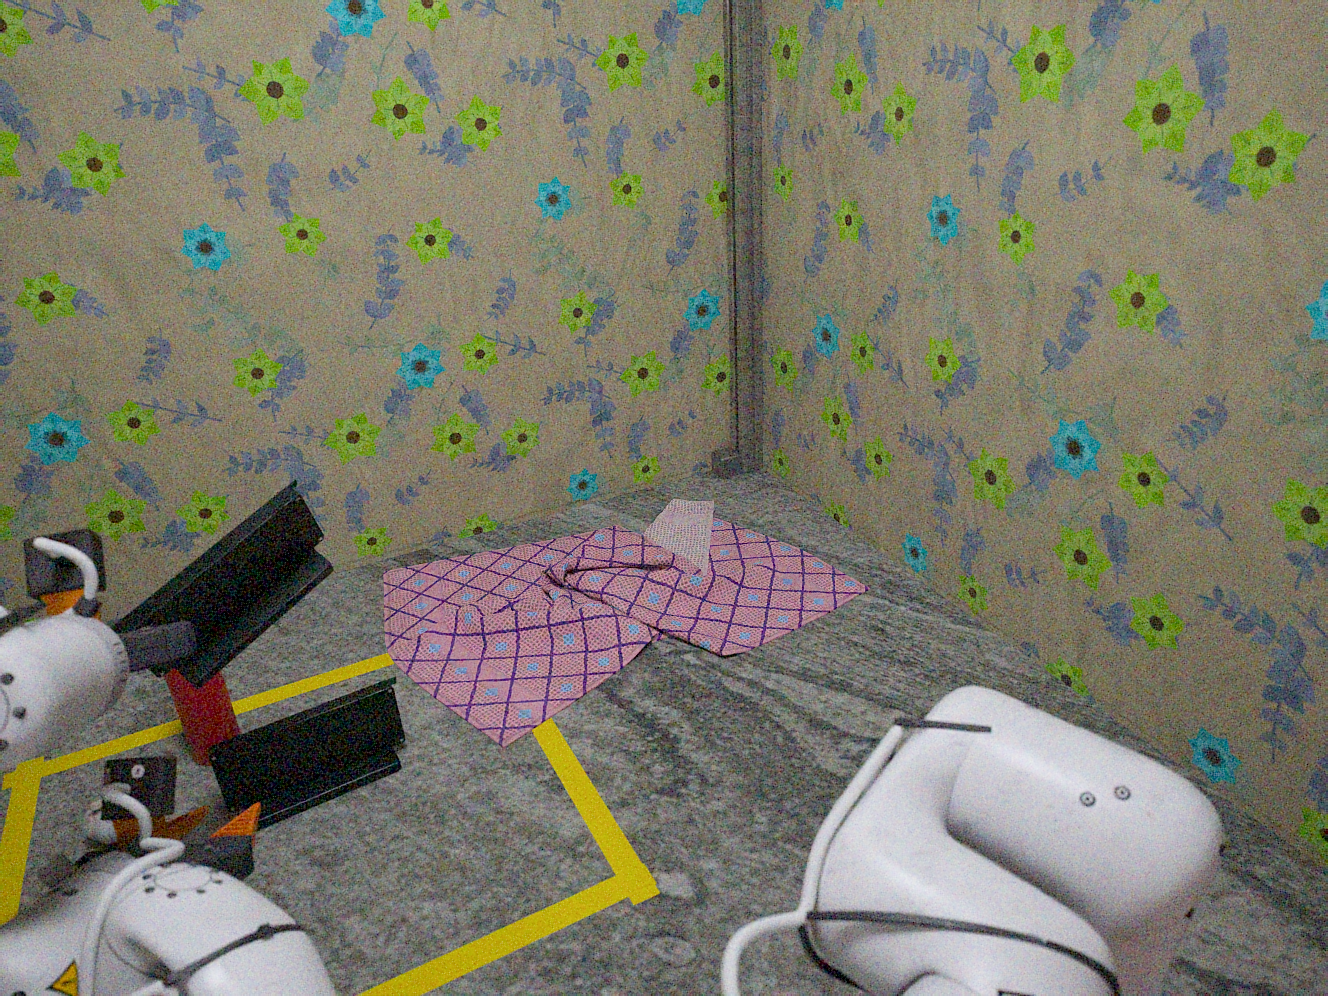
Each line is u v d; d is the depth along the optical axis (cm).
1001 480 110.1
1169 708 96.3
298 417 127.2
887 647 116.6
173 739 108.1
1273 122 73.1
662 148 135.1
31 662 51.1
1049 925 47.2
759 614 123.7
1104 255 89.8
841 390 134.9
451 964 80.9
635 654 116.9
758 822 93.1
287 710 111.6
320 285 121.7
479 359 135.4
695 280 146.0
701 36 131.1
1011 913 47.6
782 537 141.2
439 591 132.4
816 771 98.7
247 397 123.2
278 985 49.9
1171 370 86.5
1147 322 87.5
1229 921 80.9
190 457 123.0
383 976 80.2
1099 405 94.8
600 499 154.4
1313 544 78.6
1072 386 97.2
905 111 109.2
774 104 132.2
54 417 114.1
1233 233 78.1
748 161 138.6
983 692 59.1
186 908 52.6
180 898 53.3
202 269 114.9
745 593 128.1
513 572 135.8
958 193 104.9
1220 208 78.6
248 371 122.0
